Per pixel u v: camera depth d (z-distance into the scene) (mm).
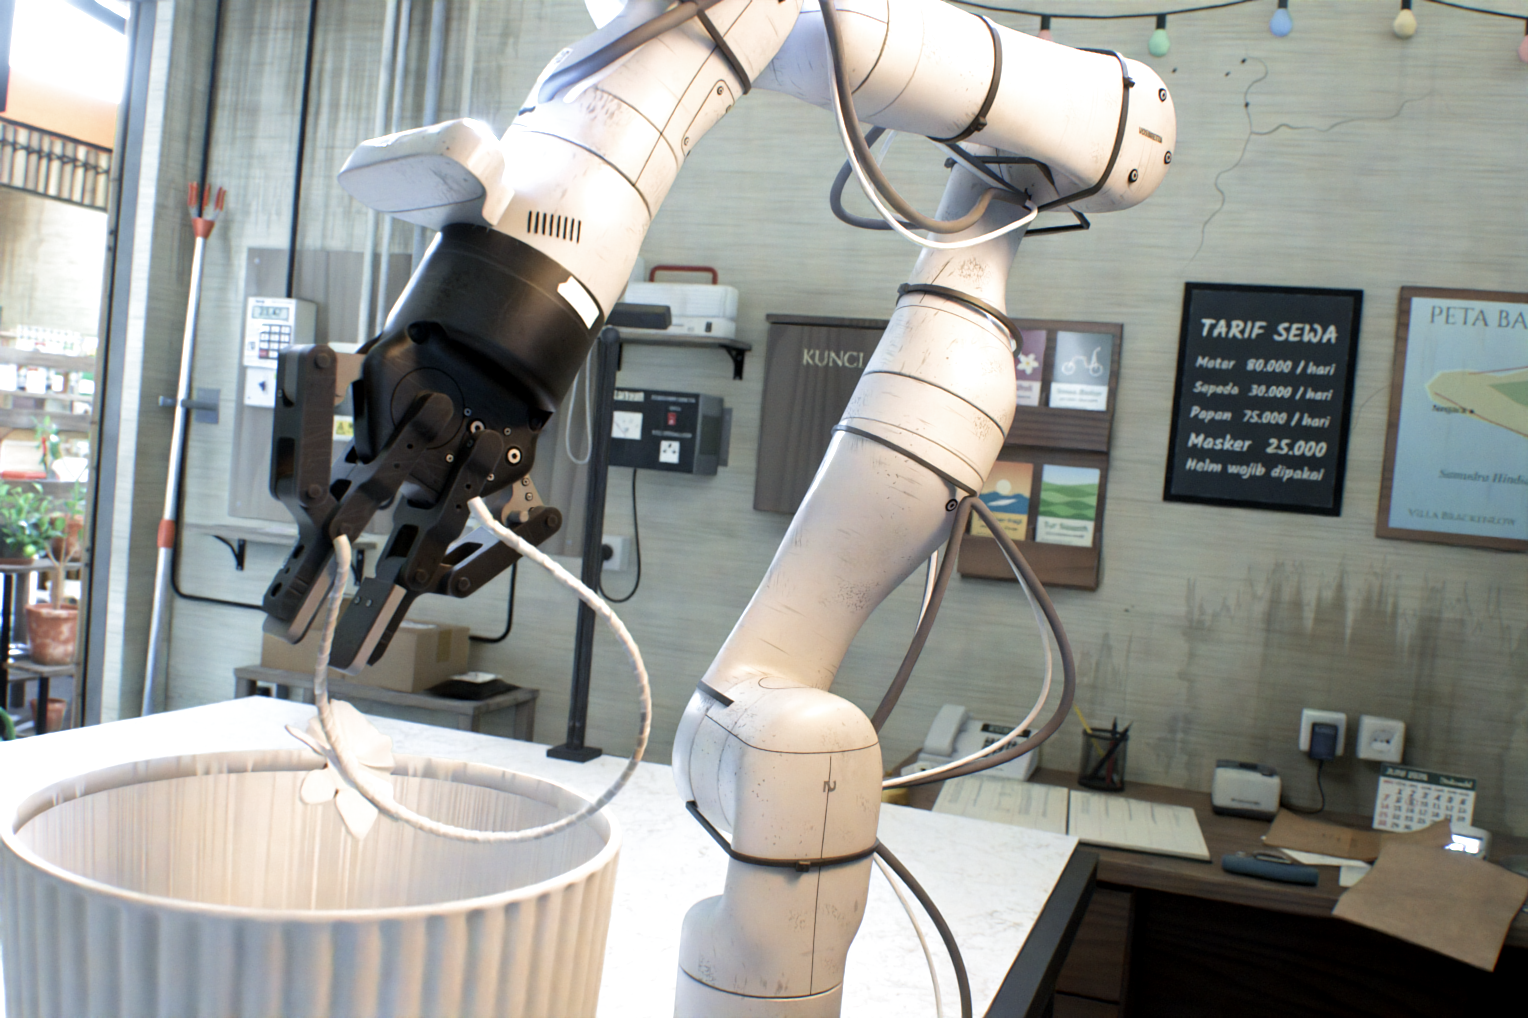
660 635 2839
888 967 1255
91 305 7802
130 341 3082
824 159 2718
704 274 2801
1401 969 2364
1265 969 2437
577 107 553
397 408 521
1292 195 2444
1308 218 2436
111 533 3105
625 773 511
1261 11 2456
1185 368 2492
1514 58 2323
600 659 2882
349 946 428
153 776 591
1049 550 2527
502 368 529
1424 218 2374
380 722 2098
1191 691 2505
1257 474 2455
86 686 3134
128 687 3129
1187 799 2418
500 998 463
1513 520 2321
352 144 3066
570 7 2892
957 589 2640
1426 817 2278
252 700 2173
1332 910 1873
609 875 516
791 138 2739
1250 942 2445
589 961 513
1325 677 2433
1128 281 2535
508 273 527
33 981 447
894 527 770
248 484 3148
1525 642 2328
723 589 2793
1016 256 2599
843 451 778
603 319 564
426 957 442
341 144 3075
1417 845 2042
